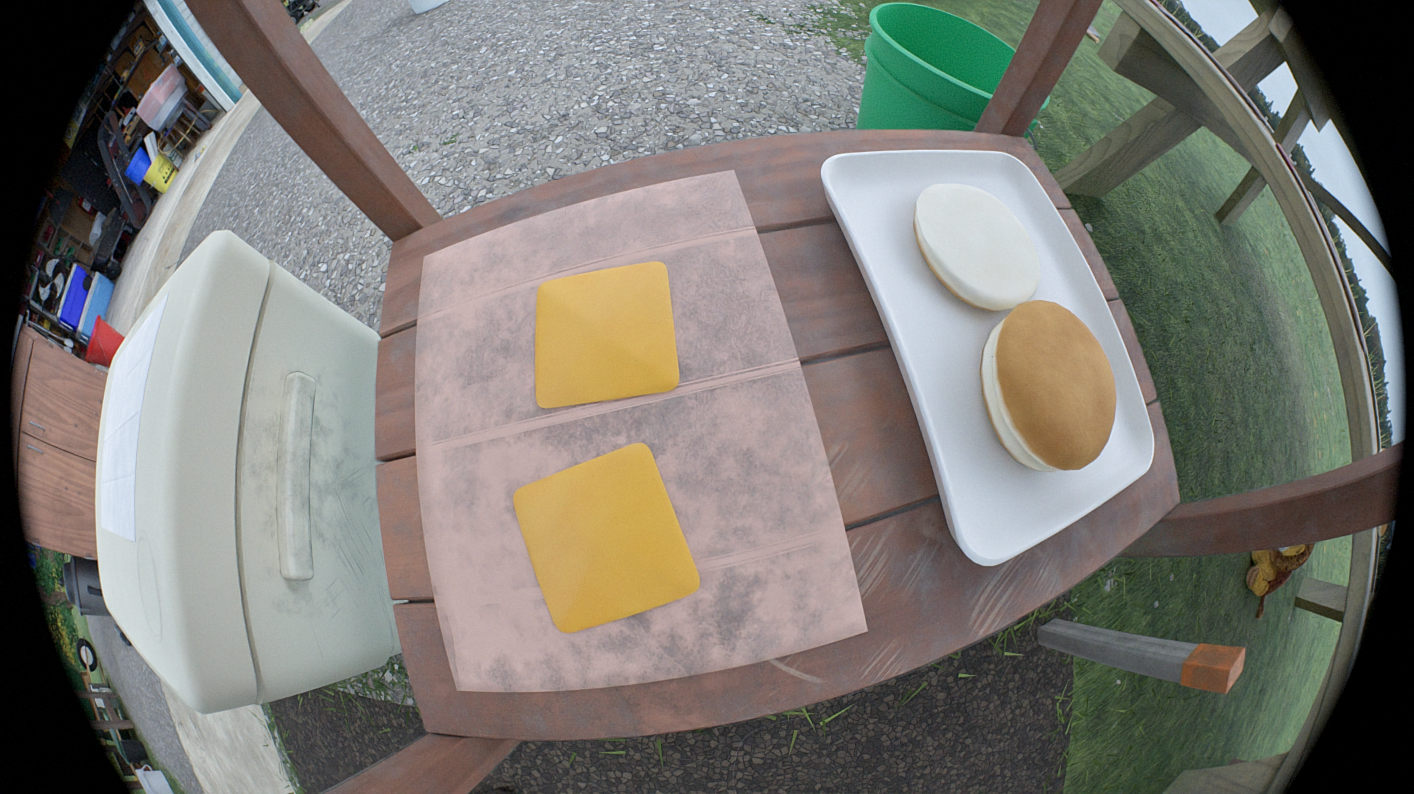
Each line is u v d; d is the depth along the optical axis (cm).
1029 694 35.6
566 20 74.2
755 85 62.3
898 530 20.7
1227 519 12.7
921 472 21.4
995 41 35.4
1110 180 50.3
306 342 25.2
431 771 13.8
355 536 28.3
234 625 12.6
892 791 33.7
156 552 8.5
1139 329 48.3
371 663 25.5
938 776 33.7
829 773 35.3
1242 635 28.4
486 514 21.5
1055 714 34.1
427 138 63.7
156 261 78.3
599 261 25.4
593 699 18.7
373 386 34.5
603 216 26.4
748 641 19.5
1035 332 18.9
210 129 125.7
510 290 25.2
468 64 71.6
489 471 22.1
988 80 41.0
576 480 21.6
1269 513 8.7
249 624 14.2
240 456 17.3
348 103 16.7
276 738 32.3
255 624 14.5
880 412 22.4
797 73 63.4
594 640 19.6
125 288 87.0
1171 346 47.3
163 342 12.5
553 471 22.1
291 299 23.3
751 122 59.3
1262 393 43.0
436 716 18.1
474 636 19.6
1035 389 18.0
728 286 24.6
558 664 19.2
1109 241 53.1
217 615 11.5
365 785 10.2
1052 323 18.9
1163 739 27.1
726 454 22.1
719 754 36.7
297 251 58.9
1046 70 20.7
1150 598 36.6
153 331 13.1
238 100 122.7
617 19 72.4
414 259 26.5
